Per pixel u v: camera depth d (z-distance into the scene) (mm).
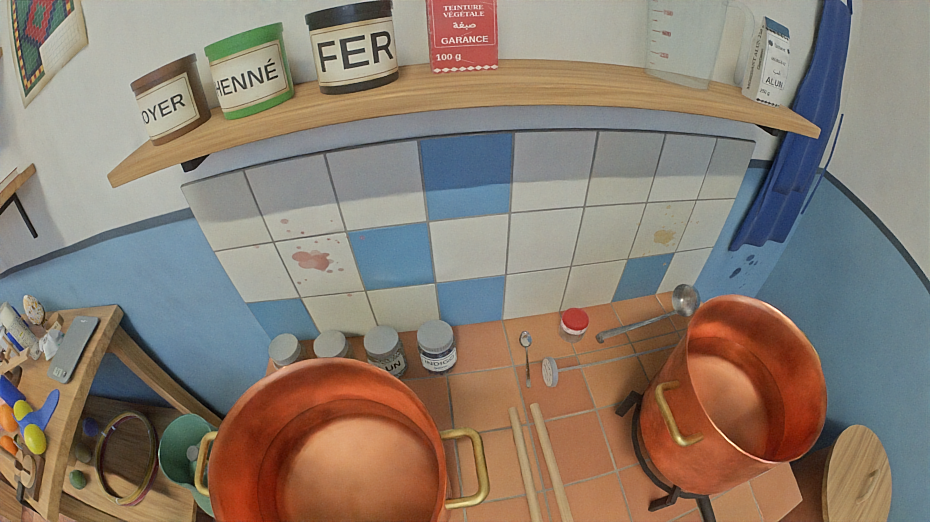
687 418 342
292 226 544
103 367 823
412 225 577
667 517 417
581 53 419
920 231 254
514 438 569
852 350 507
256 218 521
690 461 339
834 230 586
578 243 652
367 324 740
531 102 306
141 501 659
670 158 536
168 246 540
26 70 179
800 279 745
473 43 325
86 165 374
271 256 580
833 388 563
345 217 548
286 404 409
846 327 541
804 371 331
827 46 325
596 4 367
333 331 650
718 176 572
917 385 222
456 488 512
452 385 669
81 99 293
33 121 256
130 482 699
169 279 596
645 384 631
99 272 542
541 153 512
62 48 210
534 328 765
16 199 320
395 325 753
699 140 512
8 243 380
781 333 387
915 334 264
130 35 269
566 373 673
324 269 618
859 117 403
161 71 240
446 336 634
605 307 796
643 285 776
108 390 953
